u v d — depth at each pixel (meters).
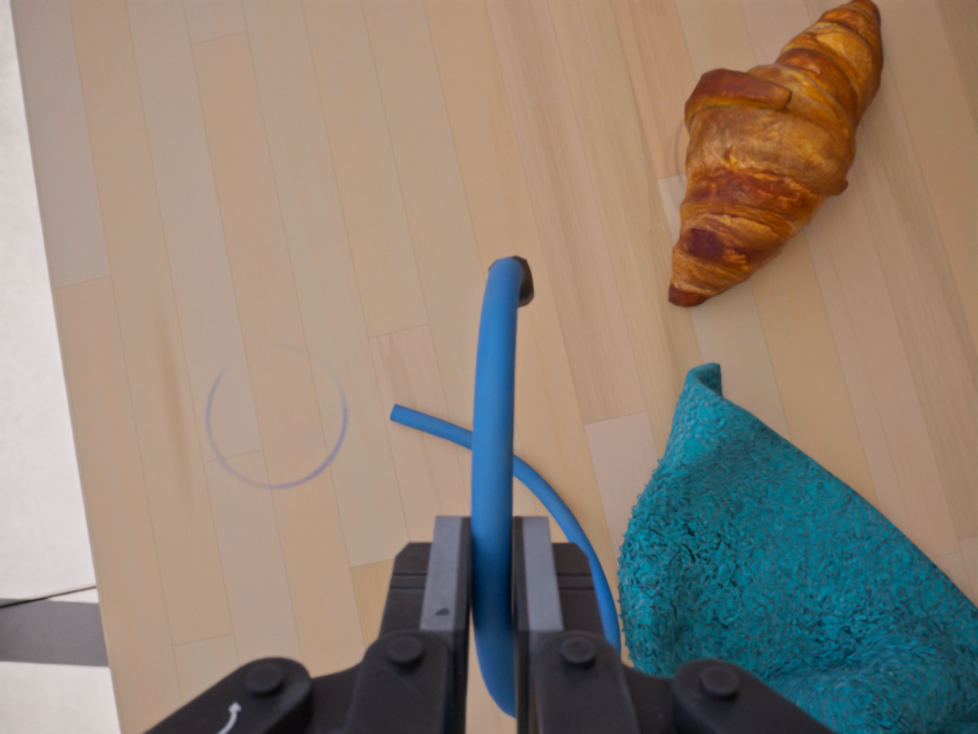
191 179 0.369
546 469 0.343
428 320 0.354
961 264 0.339
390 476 0.348
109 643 0.349
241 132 0.370
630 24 0.361
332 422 0.352
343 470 0.349
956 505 0.329
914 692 0.287
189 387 0.359
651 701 0.106
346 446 0.351
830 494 0.326
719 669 0.103
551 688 0.102
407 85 0.366
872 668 0.298
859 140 0.348
